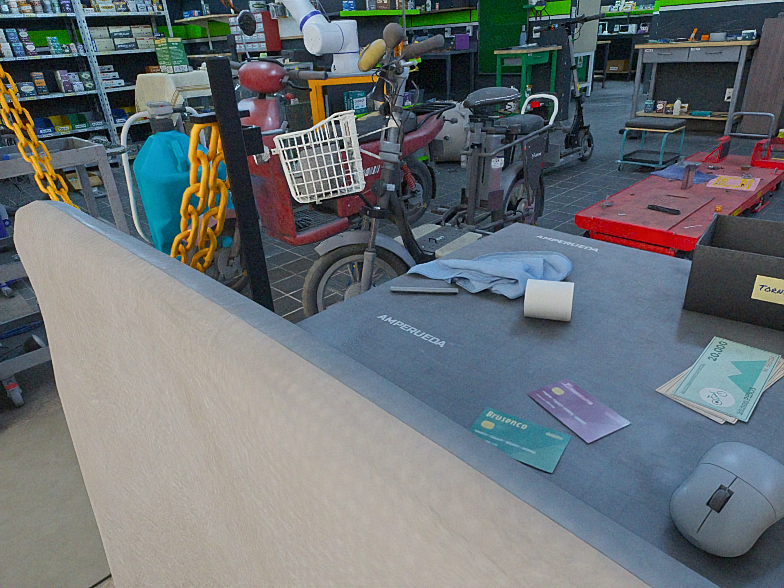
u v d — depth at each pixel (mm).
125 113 5480
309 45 3011
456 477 138
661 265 811
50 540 1281
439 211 2542
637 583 110
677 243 2430
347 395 171
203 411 251
